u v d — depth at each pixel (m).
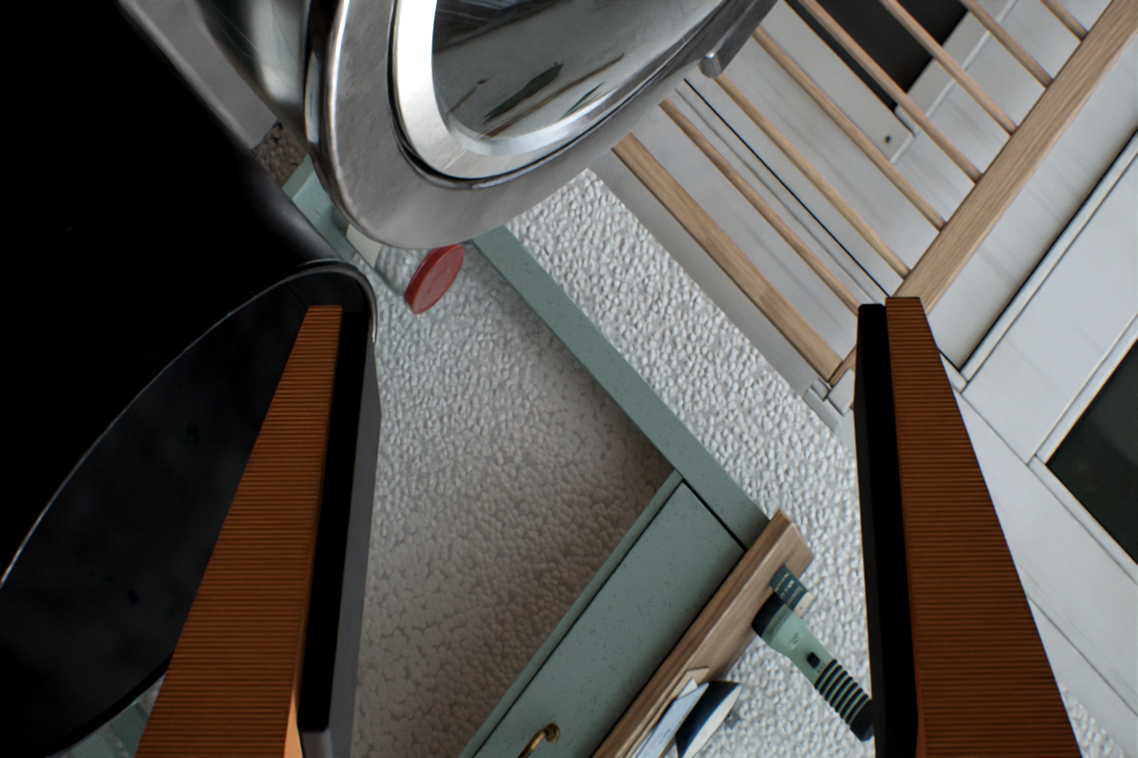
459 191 0.558
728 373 2.819
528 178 0.590
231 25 0.496
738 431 2.807
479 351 2.881
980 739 0.143
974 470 0.158
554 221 2.887
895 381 0.164
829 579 2.761
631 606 2.535
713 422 2.814
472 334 2.886
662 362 2.836
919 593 0.151
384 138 0.504
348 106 0.480
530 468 2.848
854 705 2.626
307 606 0.155
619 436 2.833
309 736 0.150
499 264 2.620
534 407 2.858
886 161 2.861
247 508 0.159
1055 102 2.826
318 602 0.156
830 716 2.738
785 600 2.588
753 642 2.767
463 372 2.881
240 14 0.488
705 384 2.822
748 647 2.767
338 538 0.159
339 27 0.456
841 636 2.749
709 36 0.636
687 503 2.540
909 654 0.151
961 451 0.160
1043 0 2.854
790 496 2.784
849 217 2.859
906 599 0.154
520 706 2.542
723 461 2.805
